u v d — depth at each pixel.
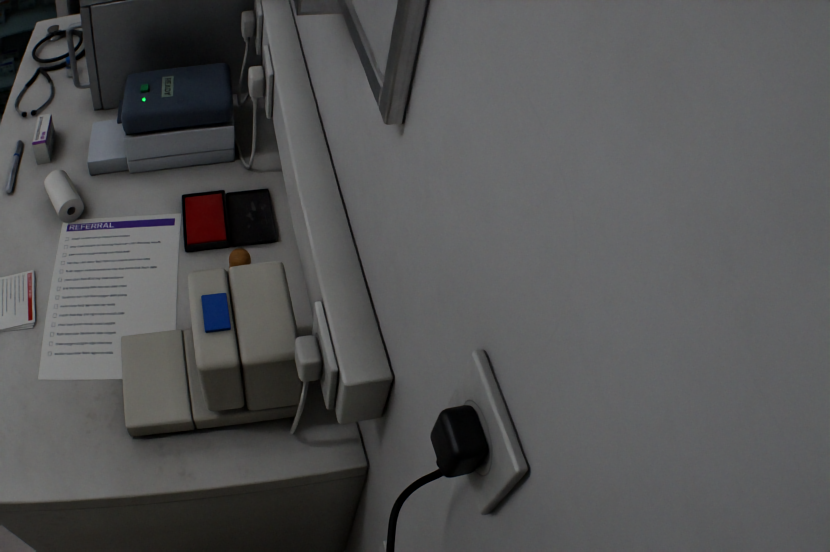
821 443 0.156
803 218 0.160
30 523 0.720
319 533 1.008
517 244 0.345
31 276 0.864
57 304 0.850
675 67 0.205
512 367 0.368
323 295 0.666
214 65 1.043
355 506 0.927
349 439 0.815
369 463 0.802
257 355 0.696
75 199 0.923
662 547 0.237
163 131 0.993
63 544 0.814
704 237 0.205
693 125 0.202
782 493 0.172
